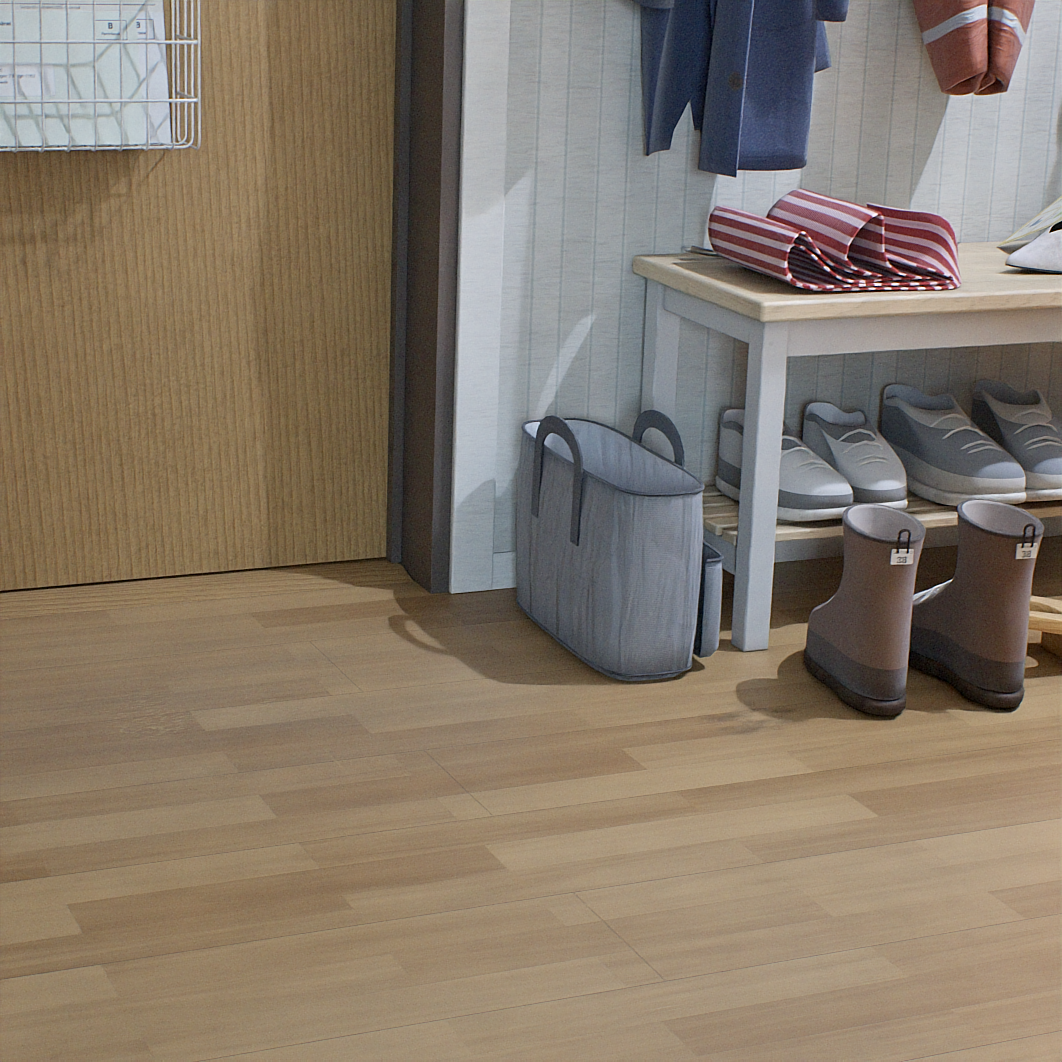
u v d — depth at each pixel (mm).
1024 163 3378
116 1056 1939
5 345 2998
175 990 2055
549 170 3085
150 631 2987
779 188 3229
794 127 3080
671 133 3140
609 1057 1967
